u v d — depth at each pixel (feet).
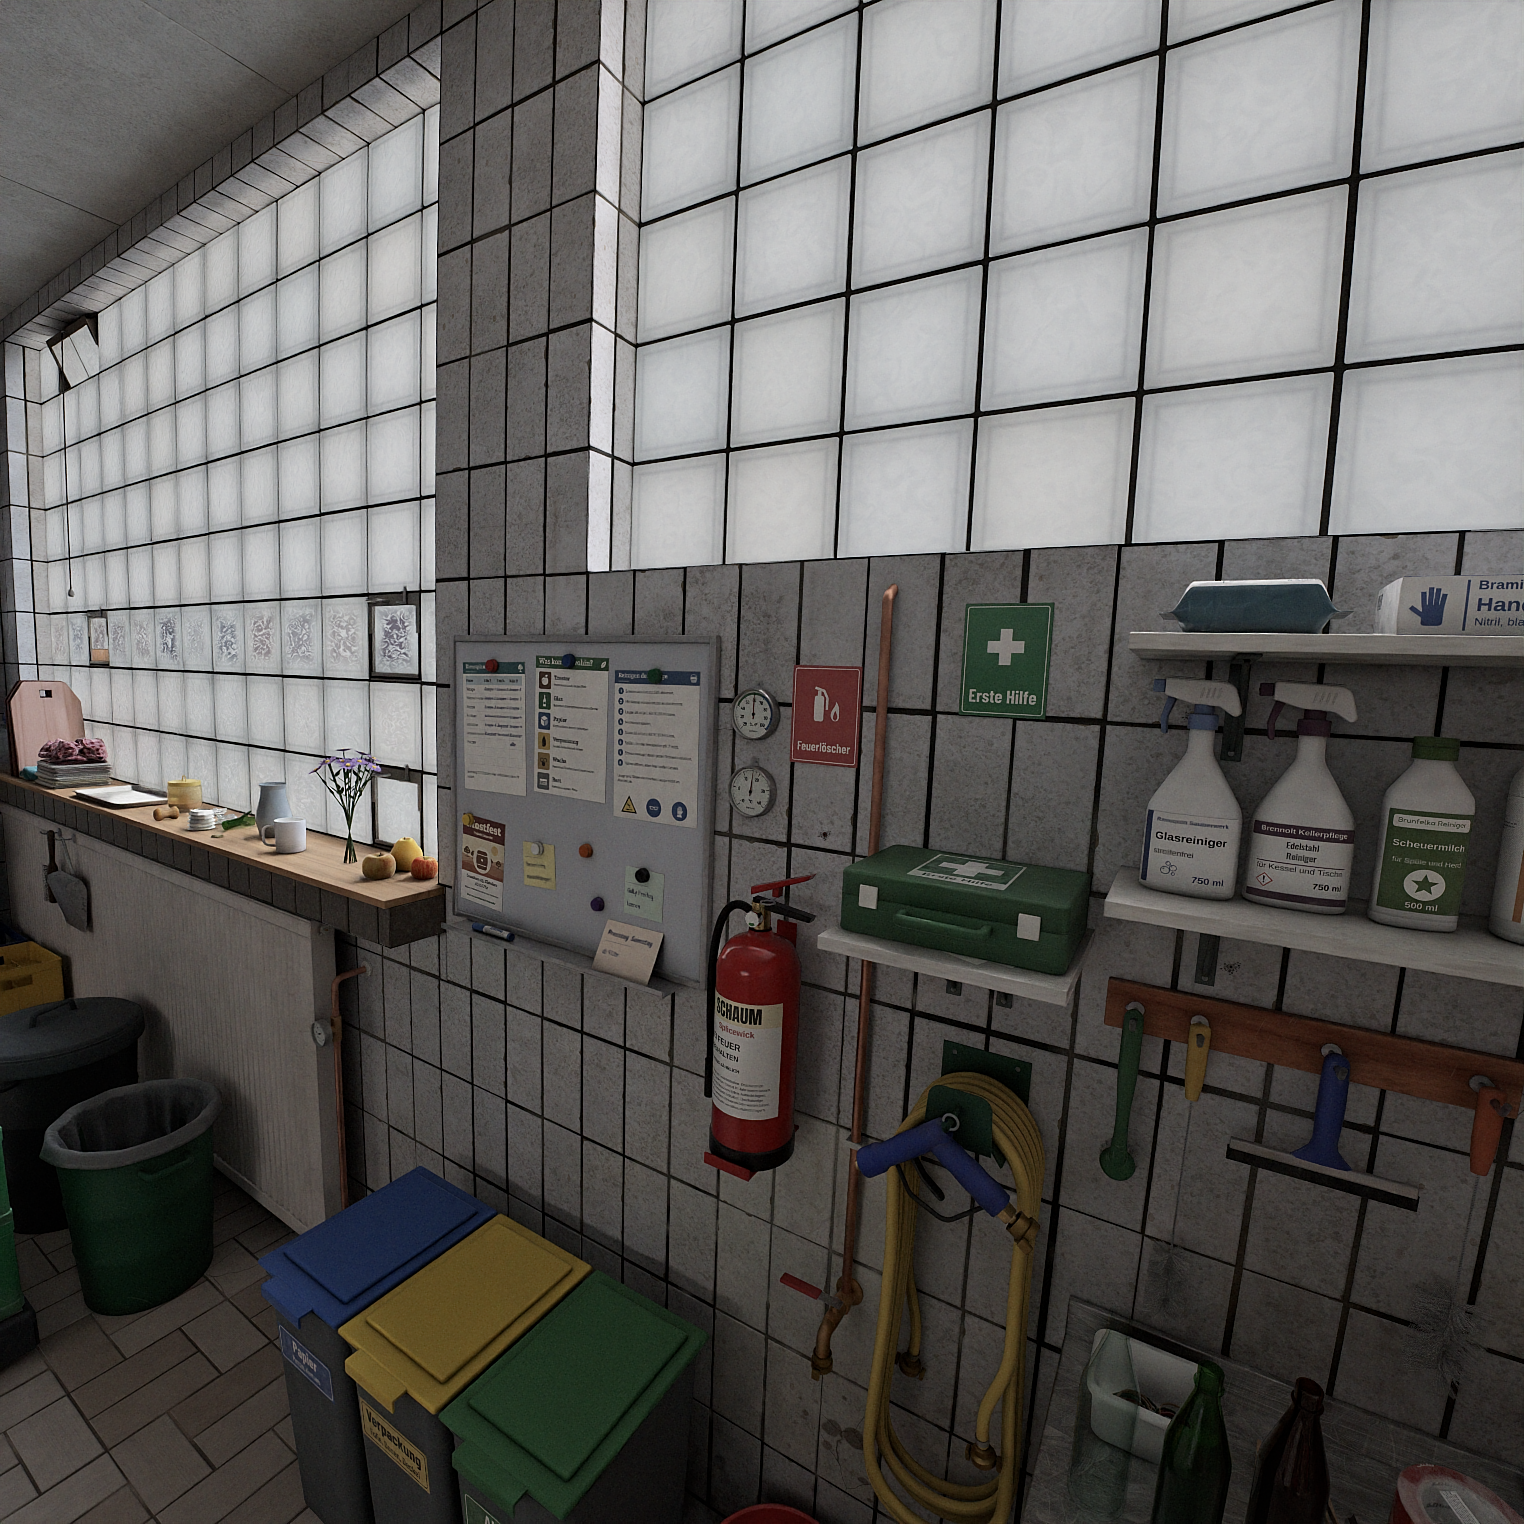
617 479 5.128
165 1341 6.267
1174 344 3.504
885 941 3.218
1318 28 3.102
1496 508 2.957
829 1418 4.498
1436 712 2.799
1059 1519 2.790
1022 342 3.852
